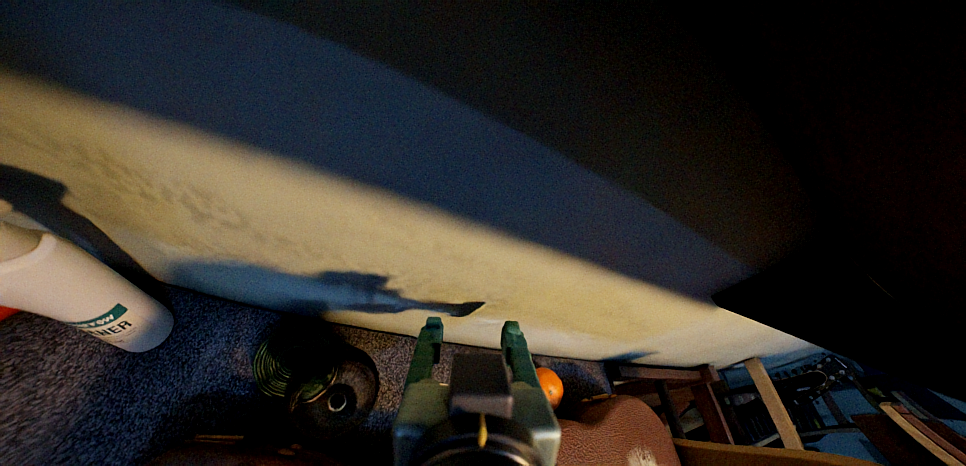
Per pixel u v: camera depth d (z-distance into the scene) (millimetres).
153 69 88
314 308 299
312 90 104
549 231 182
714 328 374
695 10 66
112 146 115
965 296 72
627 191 151
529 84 104
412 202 160
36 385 159
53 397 159
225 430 212
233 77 96
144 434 175
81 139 109
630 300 277
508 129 121
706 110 109
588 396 446
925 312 112
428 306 288
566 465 256
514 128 121
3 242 100
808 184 124
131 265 228
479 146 128
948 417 800
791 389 594
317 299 278
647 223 174
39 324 176
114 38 76
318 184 147
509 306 287
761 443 672
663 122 115
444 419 107
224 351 252
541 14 84
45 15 70
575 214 168
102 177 132
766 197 151
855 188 72
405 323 333
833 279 171
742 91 96
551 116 115
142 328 191
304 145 126
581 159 134
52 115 98
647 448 313
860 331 147
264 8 78
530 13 84
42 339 172
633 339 401
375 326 345
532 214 168
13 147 111
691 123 115
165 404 197
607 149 129
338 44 91
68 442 151
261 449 177
